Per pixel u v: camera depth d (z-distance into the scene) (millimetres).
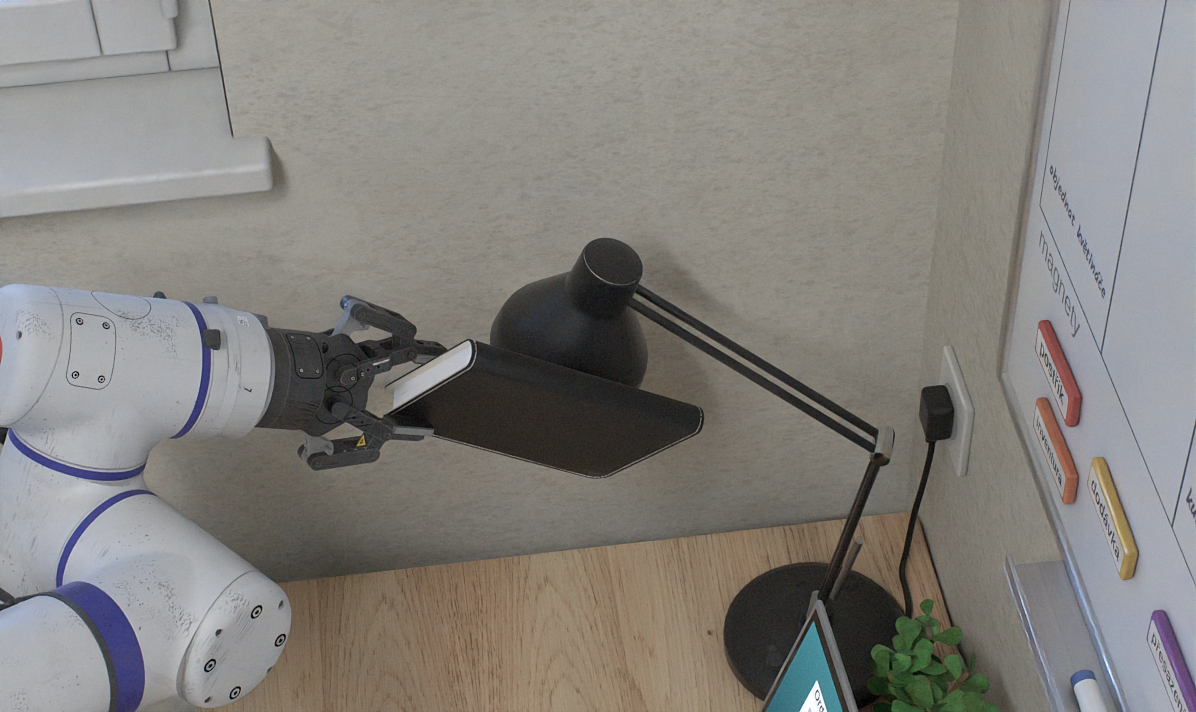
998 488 1903
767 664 2064
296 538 2209
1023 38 1684
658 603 2145
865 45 1880
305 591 2165
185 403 1609
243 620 1537
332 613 2145
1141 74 1386
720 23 1845
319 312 2008
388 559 2248
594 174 1939
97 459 1593
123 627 1488
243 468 2132
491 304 2028
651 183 1954
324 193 1915
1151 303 1413
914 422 2207
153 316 1602
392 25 1805
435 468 2166
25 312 1543
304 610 2148
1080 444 1601
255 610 1542
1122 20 1411
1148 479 1456
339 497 2177
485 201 1944
